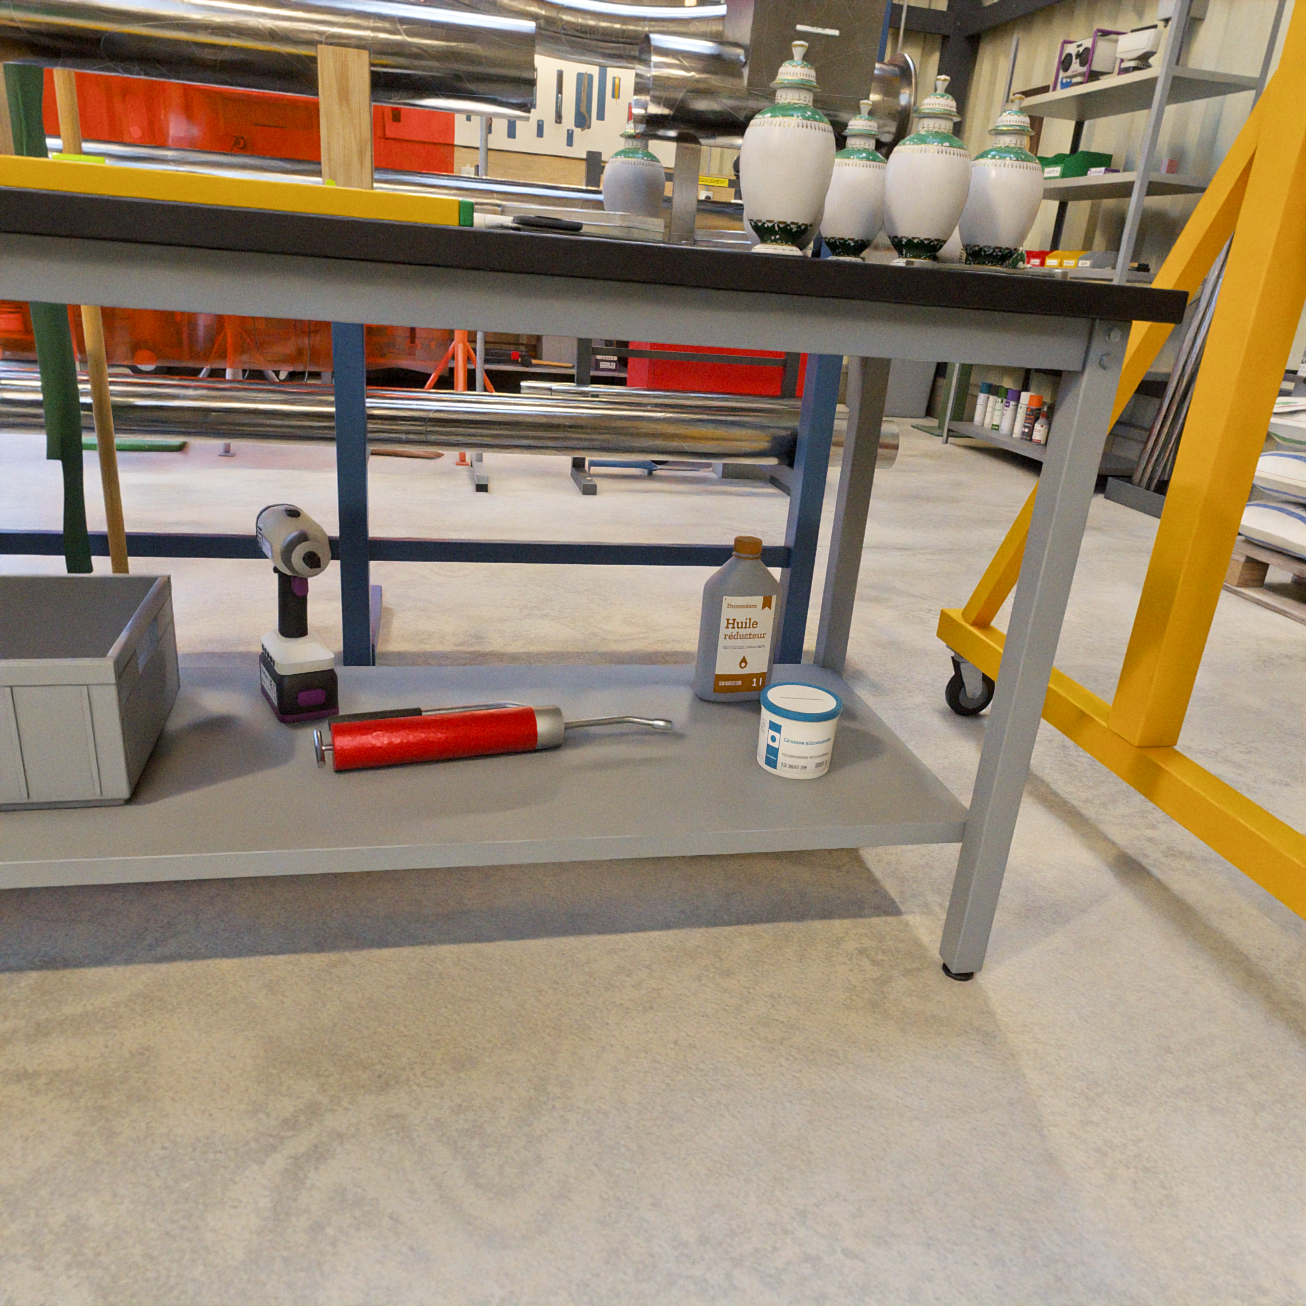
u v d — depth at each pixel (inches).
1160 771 55.55
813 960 49.53
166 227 29.68
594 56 69.64
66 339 61.28
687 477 159.21
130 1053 40.61
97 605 50.28
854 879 56.48
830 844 46.33
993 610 74.68
